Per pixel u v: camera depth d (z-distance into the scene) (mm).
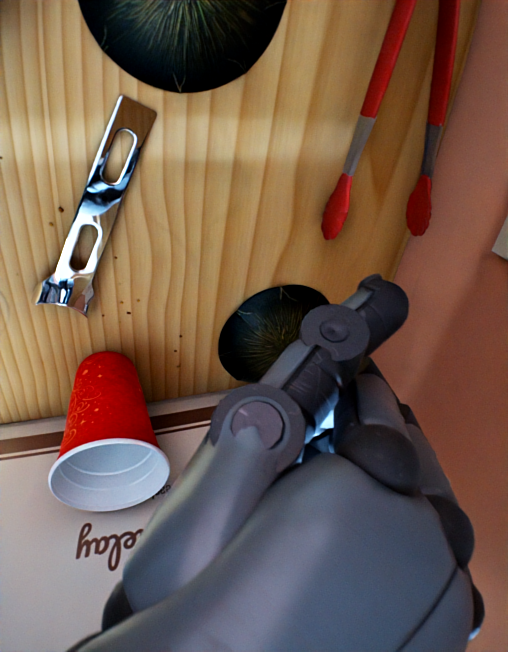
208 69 214
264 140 258
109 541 263
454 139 289
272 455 84
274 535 68
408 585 67
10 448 316
